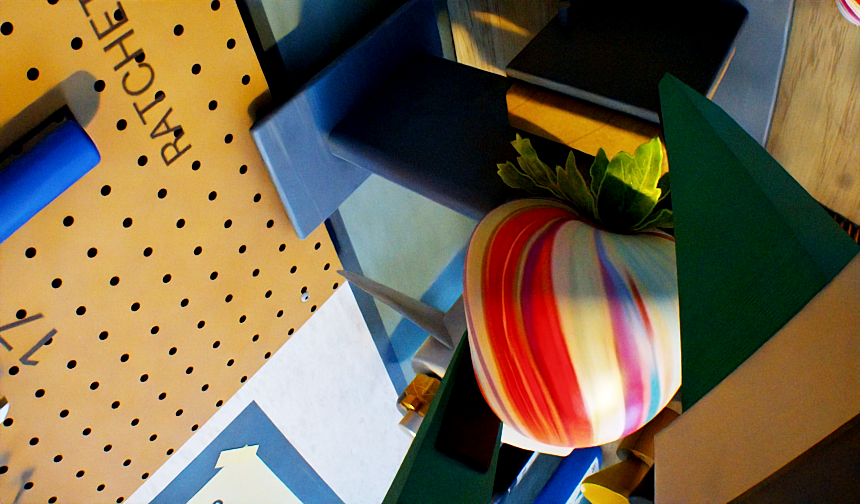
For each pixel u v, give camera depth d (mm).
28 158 251
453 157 362
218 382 416
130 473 373
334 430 599
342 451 625
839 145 332
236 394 470
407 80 428
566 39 330
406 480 91
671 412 635
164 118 326
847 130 322
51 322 303
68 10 269
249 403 484
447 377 114
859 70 297
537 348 86
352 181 437
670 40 311
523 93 316
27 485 311
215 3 331
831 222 52
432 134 381
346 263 528
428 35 454
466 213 345
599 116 291
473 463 97
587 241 90
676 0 337
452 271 681
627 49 312
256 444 507
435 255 641
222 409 462
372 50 412
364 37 408
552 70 312
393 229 567
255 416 495
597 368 83
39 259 290
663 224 93
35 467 313
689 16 323
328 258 470
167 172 338
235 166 375
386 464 718
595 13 343
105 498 361
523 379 89
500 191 334
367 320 580
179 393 390
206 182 361
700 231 51
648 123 280
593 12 344
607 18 337
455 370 115
